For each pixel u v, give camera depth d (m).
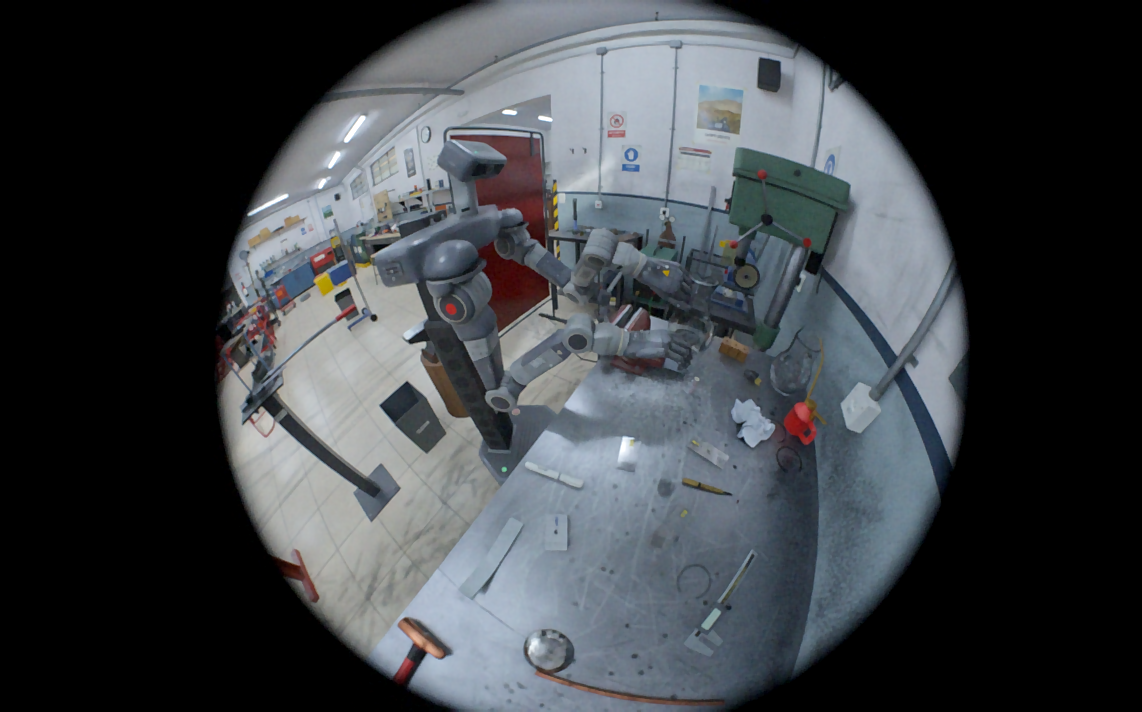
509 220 0.688
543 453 0.518
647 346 0.503
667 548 0.362
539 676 0.181
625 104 1.521
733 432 0.549
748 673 0.151
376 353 2.159
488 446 1.154
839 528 0.272
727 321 0.869
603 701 0.151
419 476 1.248
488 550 0.351
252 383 1.486
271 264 3.263
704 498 0.432
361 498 1.035
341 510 0.939
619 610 0.281
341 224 5.109
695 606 0.273
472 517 1.110
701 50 0.908
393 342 2.308
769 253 1.580
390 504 1.070
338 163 2.692
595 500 0.440
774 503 0.399
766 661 0.159
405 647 0.170
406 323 2.604
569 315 2.646
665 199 1.970
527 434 1.273
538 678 0.181
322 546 0.712
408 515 1.047
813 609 0.202
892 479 0.198
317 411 1.491
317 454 0.715
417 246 0.359
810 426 0.473
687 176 1.758
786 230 0.587
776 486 0.428
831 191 0.445
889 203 0.262
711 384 0.675
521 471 0.482
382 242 3.756
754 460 0.486
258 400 0.423
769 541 0.340
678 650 0.215
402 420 1.130
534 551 0.359
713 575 0.312
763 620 0.224
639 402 0.629
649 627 0.254
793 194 0.535
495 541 0.363
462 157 0.366
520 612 0.271
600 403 0.627
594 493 0.451
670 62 1.091
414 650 0.163
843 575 0.193
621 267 0.510
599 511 0.423
